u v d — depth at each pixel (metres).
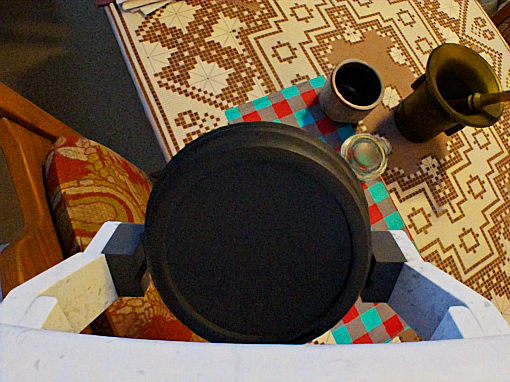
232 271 0.077
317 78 0.509
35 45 1.227
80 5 1.301
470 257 0.482
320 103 0.472
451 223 0.489
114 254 0.080
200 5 0.509
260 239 0.076
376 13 0.566
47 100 1.184
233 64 0.493
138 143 1.203
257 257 0.076
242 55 0.499
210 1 0.514
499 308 0.470
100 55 1.260
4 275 0.218
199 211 0.074
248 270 0.077
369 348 0.051
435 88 0.382
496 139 0.546
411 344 0.052
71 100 1.199
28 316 0.059
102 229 0.089
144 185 0.434
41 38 1.238
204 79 0.478
